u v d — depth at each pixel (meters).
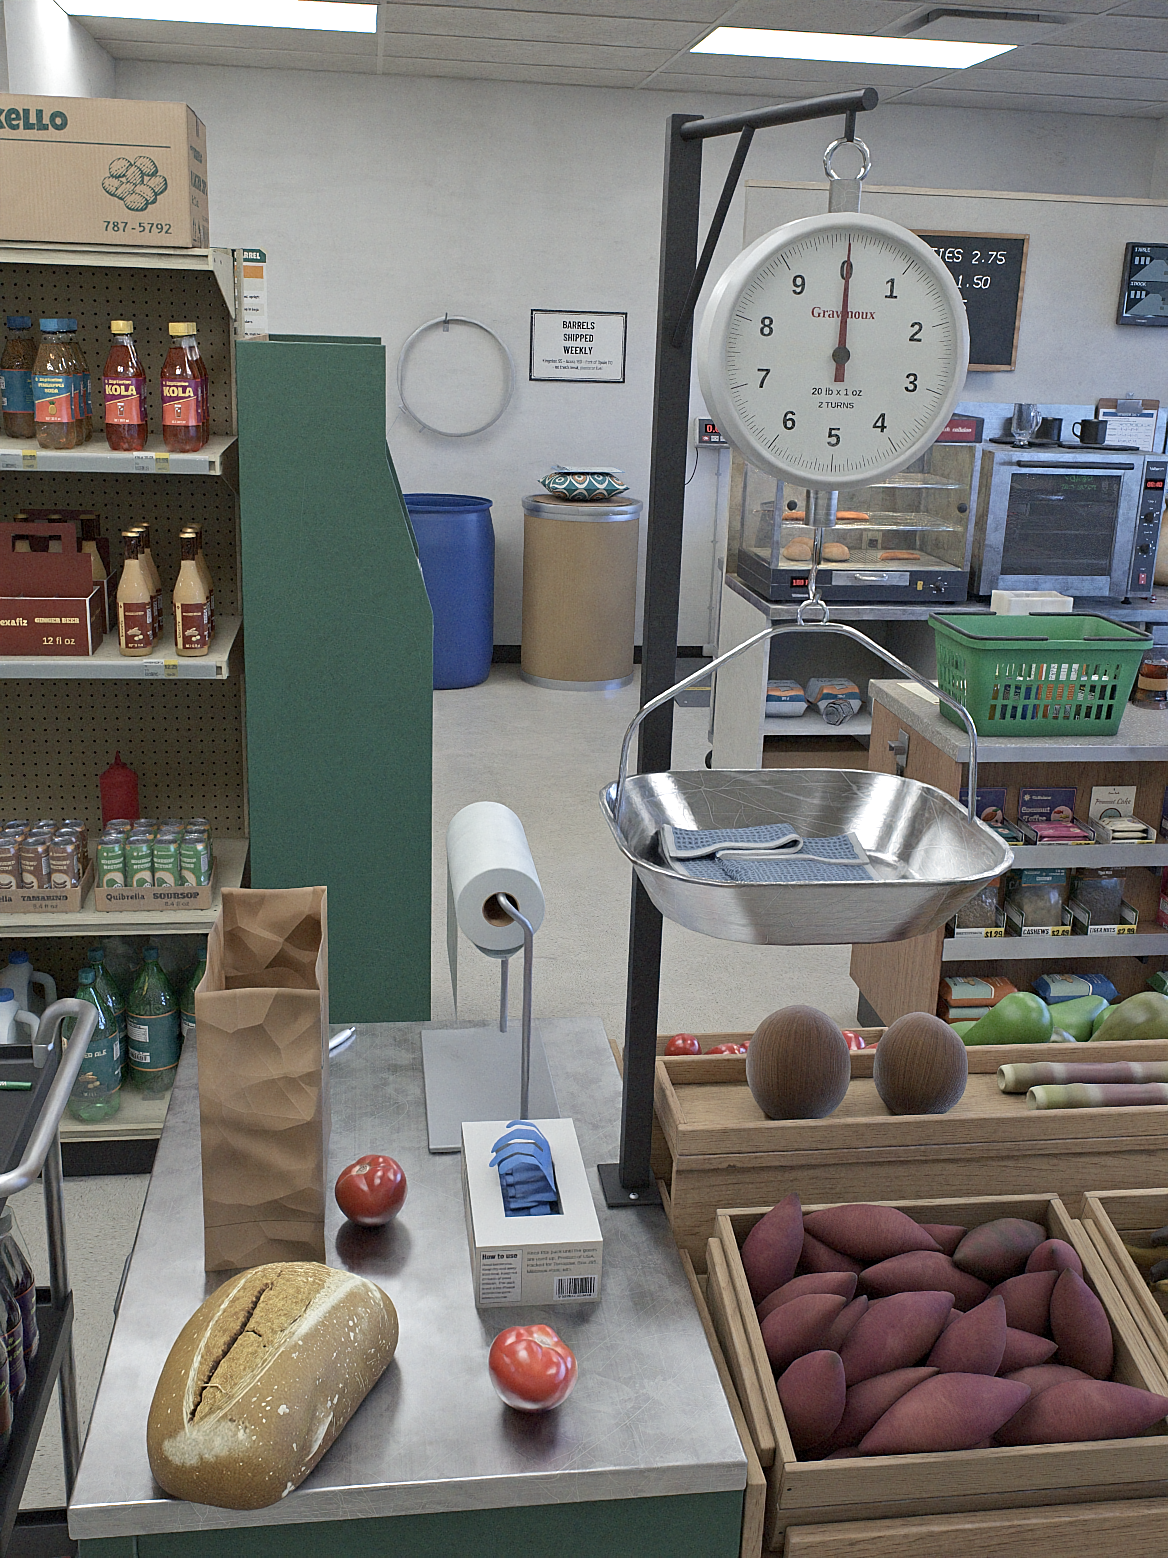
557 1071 1.945
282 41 6.392
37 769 3.352
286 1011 1.460
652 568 1.487
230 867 3.268
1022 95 7.129
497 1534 1.287
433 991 4.131
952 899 1.208
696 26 5.736
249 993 1.452
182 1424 1.211
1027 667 3.332
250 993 1.452
